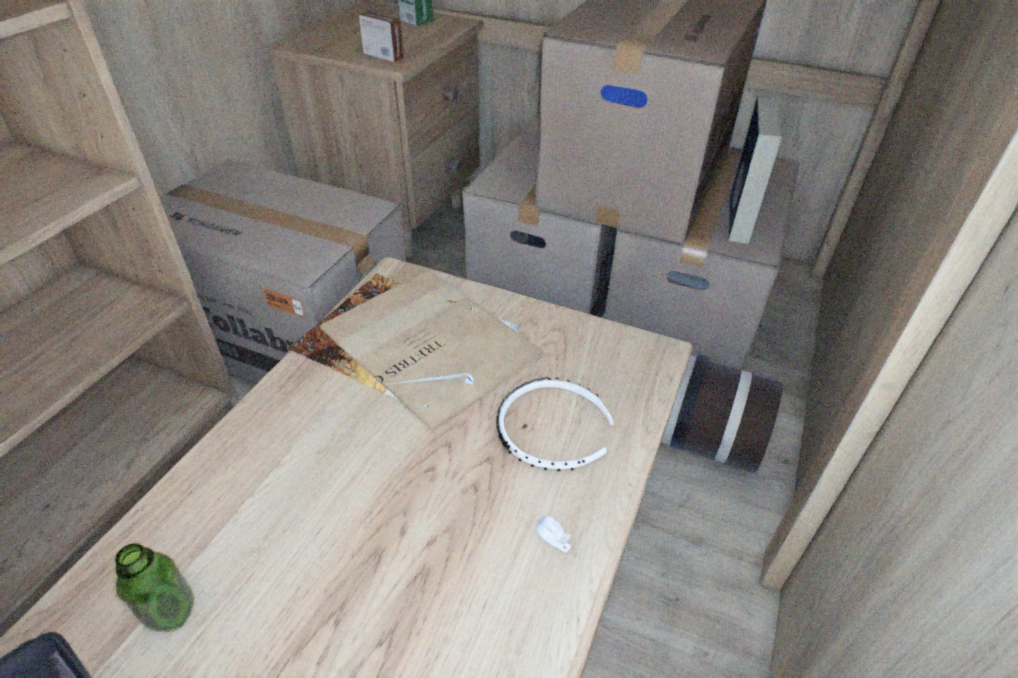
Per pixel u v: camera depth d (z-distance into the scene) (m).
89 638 0.660
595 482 0.810
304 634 0.667
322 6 1.783
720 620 1.120
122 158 1.018
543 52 1.200
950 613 0.519
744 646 1.089
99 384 1.381
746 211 1.283
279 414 0.883
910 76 1.452
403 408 0.894
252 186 1.467
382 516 0.770
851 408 0.889
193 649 0.654
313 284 1.218
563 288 1.526
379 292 1.080
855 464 0.905
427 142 1.664
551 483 0.808
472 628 0.674
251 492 0.791
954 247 0.674
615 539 0.753
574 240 1.428
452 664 0.648
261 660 0.647
